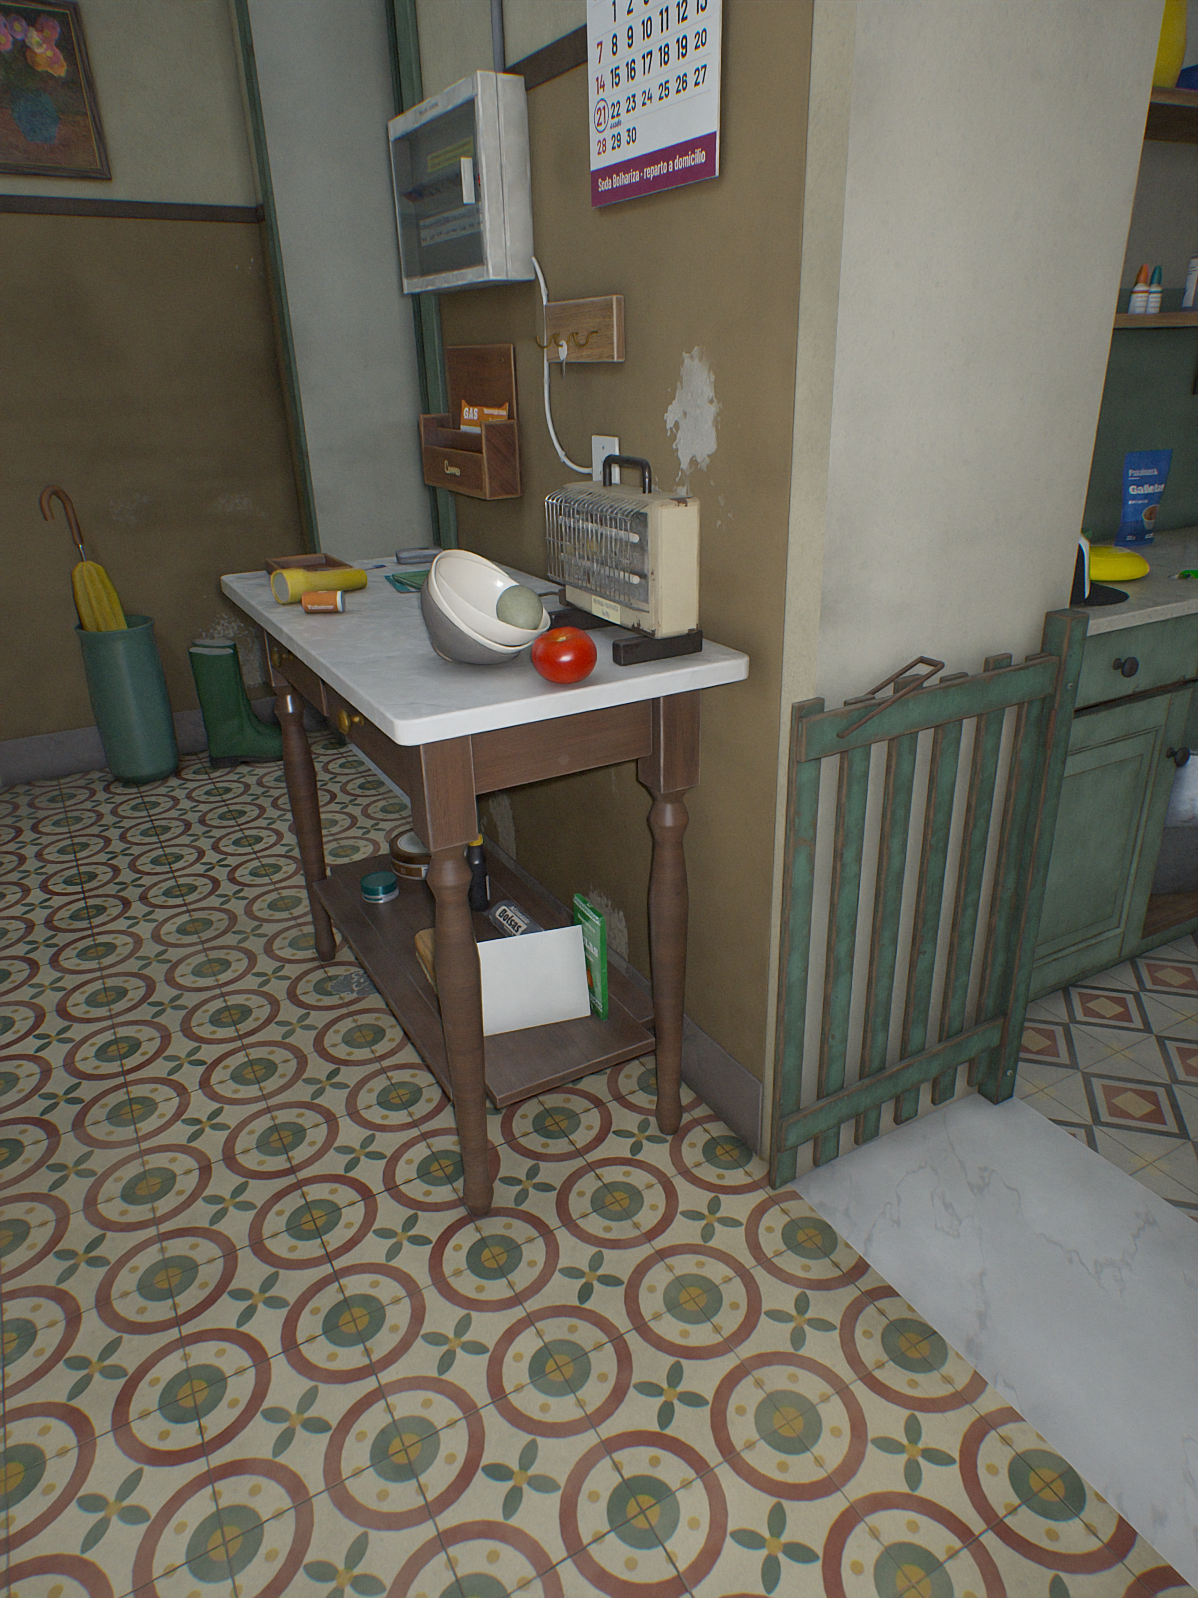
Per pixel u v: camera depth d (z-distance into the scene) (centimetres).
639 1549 110.3
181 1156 166.1
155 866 262.0
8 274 274.9
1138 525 217.5
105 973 216.5
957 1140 165.4
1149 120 178.8
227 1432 123.4
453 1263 145.2
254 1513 114.8
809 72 107.4
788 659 130.6
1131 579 187.6
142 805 298.4
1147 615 169.1
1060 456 135.0
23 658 305.8
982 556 134.0
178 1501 116.2
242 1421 124.6
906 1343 132.1
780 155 113.3
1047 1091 175.7
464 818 127.2
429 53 181.9
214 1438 122.8
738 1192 156.1
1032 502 135.2
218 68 282.8
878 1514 113.1
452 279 174.3
